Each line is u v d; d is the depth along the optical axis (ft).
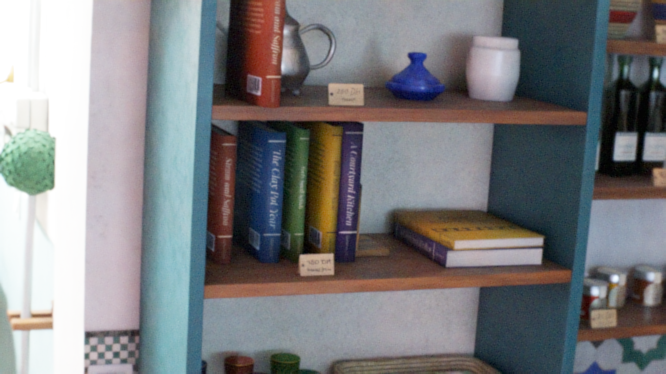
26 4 10.806
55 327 8.102
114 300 7.085
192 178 5.960
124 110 6.894
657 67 7.847
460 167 7.697
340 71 7.282
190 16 5.986
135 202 7.021
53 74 9.180
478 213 7.540
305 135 6.554
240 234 6.996
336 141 6.629
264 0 5.920
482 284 6.677
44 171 8.355
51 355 9.428
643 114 7.860
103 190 6.938
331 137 6.626
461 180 7.718
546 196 7.136
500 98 6.969
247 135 6.856
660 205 8.377
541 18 7.160
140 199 7.028
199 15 5.827
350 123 6.698
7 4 12.323
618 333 7.641
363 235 7.295
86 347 7.066
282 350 7.494
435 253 6.889
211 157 6.608
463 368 7.774
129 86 6.878
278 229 6.626
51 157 8.405
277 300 7.418
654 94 7.808
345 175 6.662
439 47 7.486
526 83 7.338
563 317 6.962
